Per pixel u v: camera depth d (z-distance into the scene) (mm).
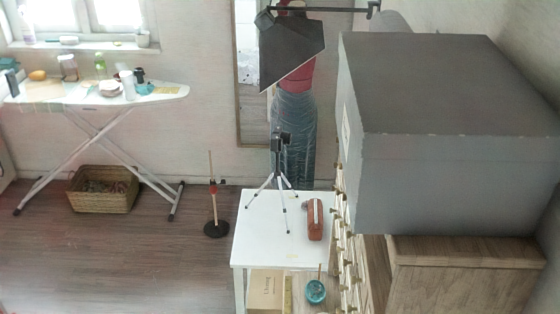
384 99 606
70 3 3004
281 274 2536
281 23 1982
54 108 2814
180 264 2984
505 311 662
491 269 614
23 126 3416
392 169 572
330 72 3094
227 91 3200
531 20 687
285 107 2653
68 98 2849
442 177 578
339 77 829
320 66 3073
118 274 2910
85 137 3454
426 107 590
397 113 577
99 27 3090
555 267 605
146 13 3027
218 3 2859
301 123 2674
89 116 3349
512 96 618
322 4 2842
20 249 3067
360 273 957
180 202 3472
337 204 1467
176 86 2993
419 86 638
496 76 667
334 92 3177
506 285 630
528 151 550
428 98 610
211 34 2973
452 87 637
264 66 2015
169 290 2817
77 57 3092
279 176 2156
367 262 882
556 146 545
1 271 2913
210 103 3257
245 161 3529
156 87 2977
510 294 641
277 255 2076
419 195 595
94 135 3248
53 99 2830
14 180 3644
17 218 3307
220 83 3167
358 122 577
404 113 577
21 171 3642
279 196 2405
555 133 544
